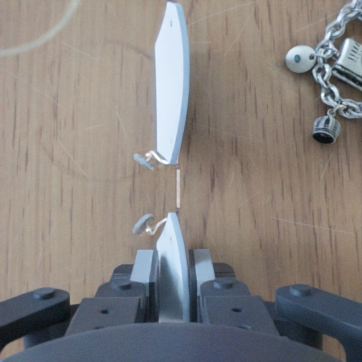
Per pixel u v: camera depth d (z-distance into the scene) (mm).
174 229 169
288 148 207
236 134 206
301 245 203
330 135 199
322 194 207
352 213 207
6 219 192
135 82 204
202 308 132
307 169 207
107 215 196
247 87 209
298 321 131
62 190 195
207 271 160
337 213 206
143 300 134
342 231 206
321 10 216
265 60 211
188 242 198
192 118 204
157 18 208
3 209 192
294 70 209
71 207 195
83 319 109
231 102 207
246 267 200
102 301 119
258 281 199
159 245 189
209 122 205
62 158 197
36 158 196
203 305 130
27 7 202
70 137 198
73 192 196
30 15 202
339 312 125
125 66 204
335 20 212
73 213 195
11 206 193
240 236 201
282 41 213
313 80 212
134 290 141
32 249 191
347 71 208
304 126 209
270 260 201
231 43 210
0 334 119
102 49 204
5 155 195
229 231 201
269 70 211
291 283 201
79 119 199
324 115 211
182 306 161
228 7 212
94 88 201
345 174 209
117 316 111
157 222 198
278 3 215
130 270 175
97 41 204
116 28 205
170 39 187
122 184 198
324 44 210
